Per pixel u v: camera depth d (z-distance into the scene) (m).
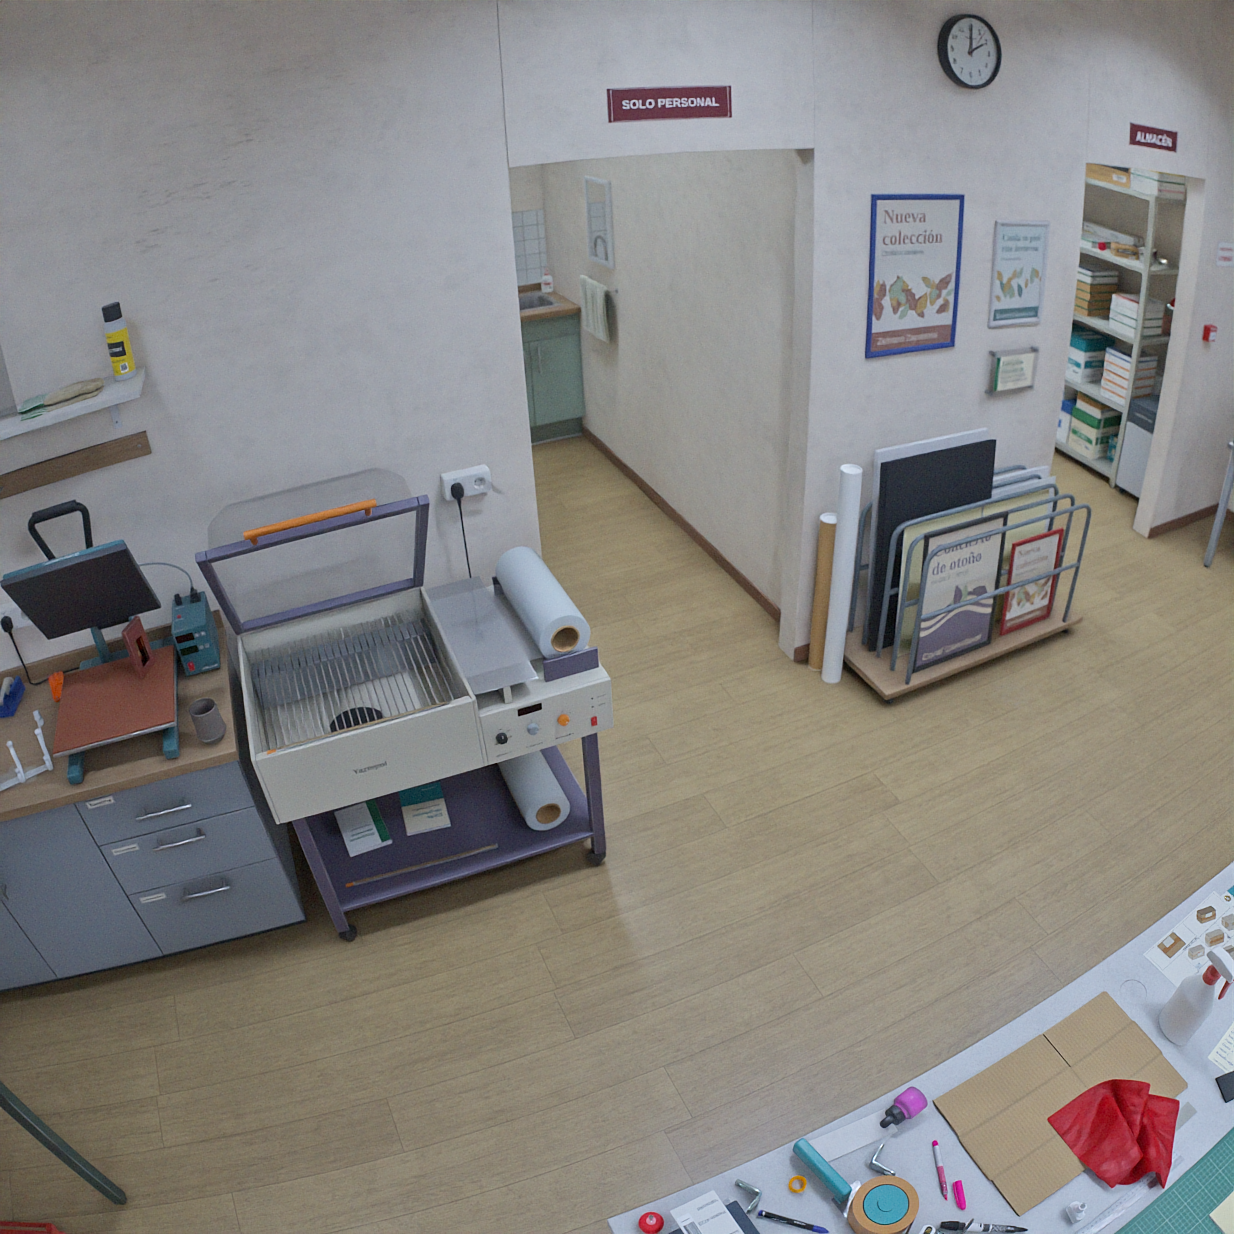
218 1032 2.432
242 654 2.641
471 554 3.033
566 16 2.235
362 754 2.361
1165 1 2.871
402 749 2.404
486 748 2.516
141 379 2.194
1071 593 3.779
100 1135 2.064
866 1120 1.333
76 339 2.162
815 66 2.581
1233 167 3.526
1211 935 1.533
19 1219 1.755
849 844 3.021
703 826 3.140
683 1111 2.231
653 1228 1.181
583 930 2.787
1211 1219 1.016
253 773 2.588
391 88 2.175
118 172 1.984
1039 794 3.126
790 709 3.636
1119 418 5.246
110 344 2.133
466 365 2.696
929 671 3.640
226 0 1.855
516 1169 2.093
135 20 1.778
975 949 2.595
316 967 2.665
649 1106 2.250
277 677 2.722
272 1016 2.498
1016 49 2.784
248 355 2.409
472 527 2.984
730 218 3.566
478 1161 2.113
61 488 2.346
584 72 2.349
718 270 3.791
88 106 1.849
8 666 2.520
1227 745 3.211
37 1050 2.284
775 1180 1.261
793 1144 1.315
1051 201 3.210
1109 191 4.909
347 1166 2.081
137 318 2.214
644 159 4.114
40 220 1.949
